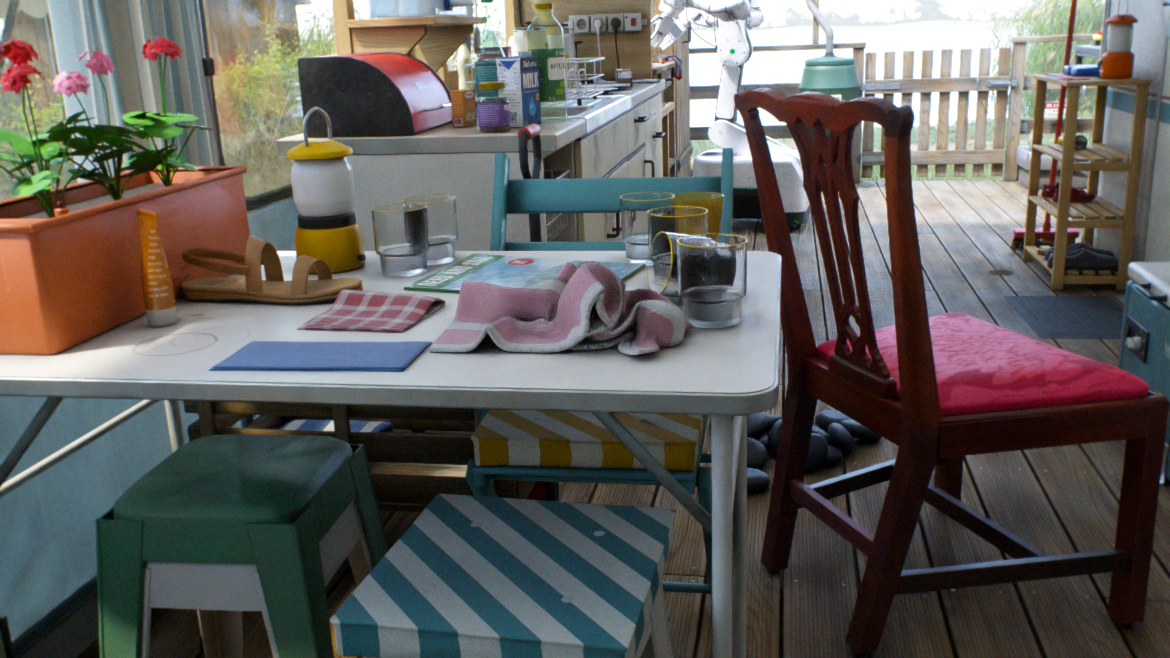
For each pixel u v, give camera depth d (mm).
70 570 1830
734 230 5664
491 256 1668
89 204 1505
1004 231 5364
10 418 1696
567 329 1202
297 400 1124
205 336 1311
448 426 2357
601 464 1527
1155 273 2628
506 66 2413
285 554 1379
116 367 1199
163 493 1431
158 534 1398
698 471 1542
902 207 1586
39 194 1362
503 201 1807
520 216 2344
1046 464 2609
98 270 1326
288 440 1602
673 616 2006
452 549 1296
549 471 1537
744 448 1658
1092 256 4204
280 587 1389
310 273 1631
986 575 1836
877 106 1552
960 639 1895
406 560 1274
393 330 1298
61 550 1810
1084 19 18268
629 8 4268
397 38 2677
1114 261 4200
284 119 7466
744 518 1691
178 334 1325
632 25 4243
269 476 1473
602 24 4265
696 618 1996
